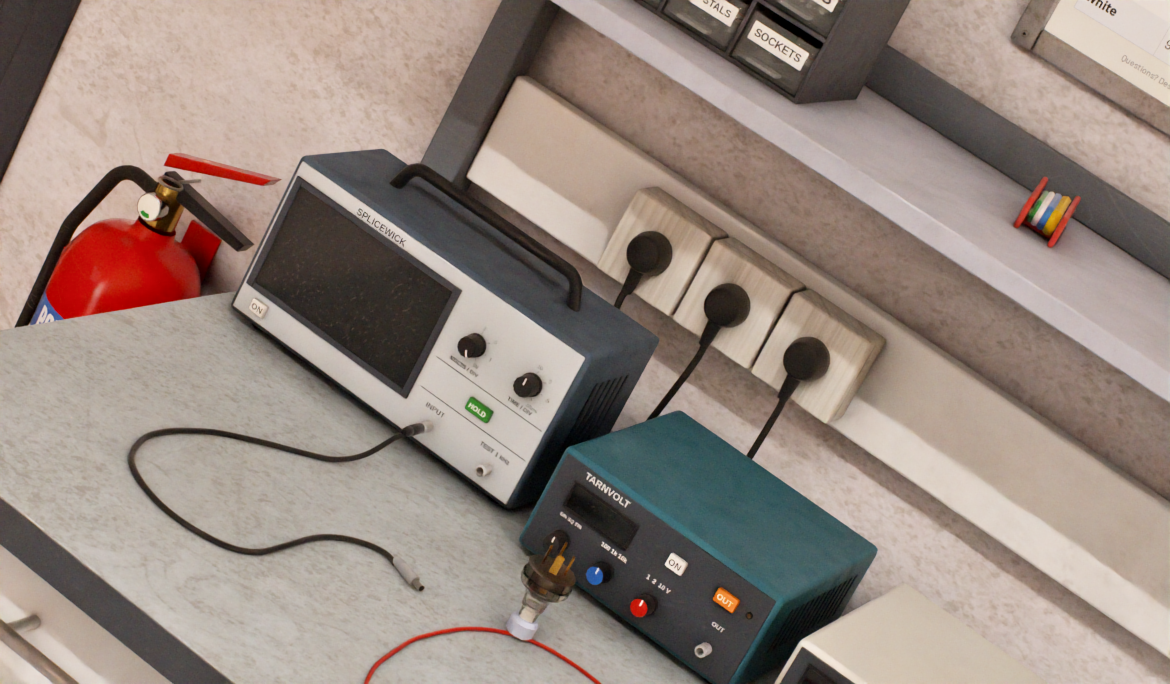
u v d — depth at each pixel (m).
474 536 2.207
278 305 2.334
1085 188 2.269
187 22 2.680
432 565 2.123
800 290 2.359
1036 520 2.303
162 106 2.705
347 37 2.600
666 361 2.487
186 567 1.930
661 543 2.152
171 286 2.580
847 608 2.434
